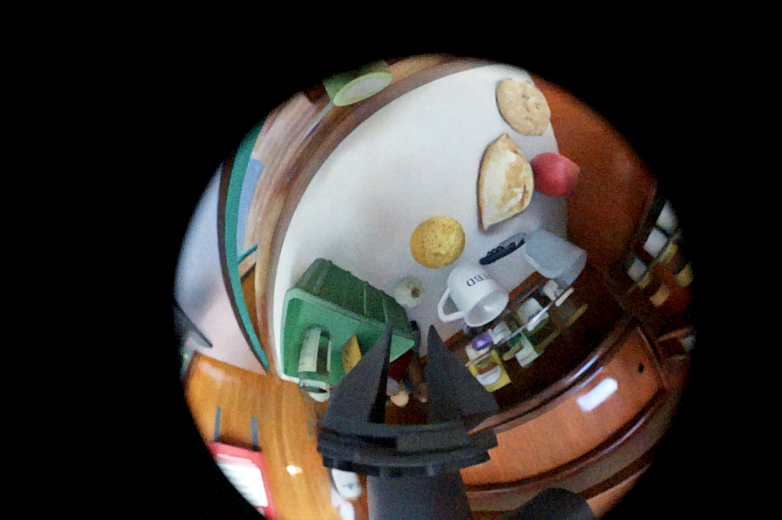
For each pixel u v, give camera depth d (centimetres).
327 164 5.3
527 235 19.2
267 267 7.4
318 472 15.2
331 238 11.9
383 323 15.0
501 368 45.4
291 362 17.0
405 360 24.2
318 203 8.2
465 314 18.9
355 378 5.5
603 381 12.5
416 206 13.0
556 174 6.4
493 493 13.2
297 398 29.5
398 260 17.9
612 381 10.7
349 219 11.3
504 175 8.3
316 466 16.6
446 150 8.0
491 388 45.2
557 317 43.5
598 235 12.1
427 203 13.0
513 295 32.3
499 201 11.2
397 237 15.3
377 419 5.8
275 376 20.2
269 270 8.0
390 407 60.7
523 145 6.6
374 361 6.7
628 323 9.9
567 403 16.9
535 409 19.6
